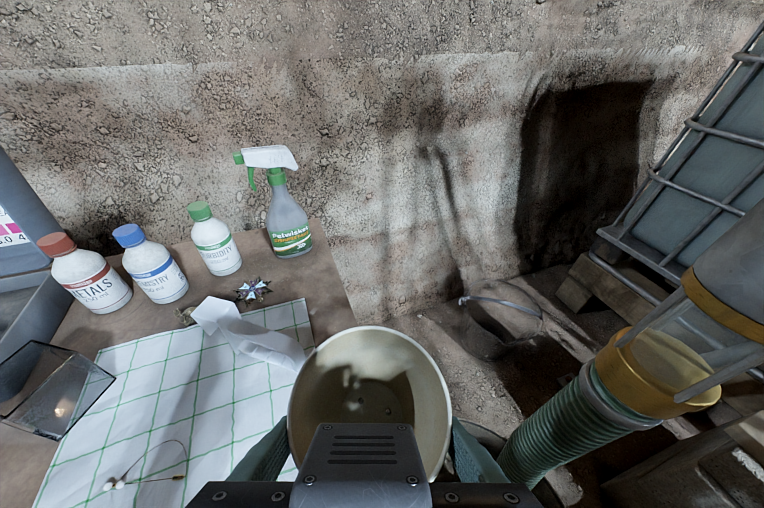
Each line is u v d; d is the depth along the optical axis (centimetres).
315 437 8.2
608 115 153.5
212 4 81.5
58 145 90.4
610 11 124.7
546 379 115.6
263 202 112.4
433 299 142.6
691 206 94.6
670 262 106.3
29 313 40.6
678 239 99.7
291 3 87.3
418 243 136.9
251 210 111.7
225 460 31.9
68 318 46.3
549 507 65.5
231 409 36.0
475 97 123.7
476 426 75.0
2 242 48.0
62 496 29.4
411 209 132.5
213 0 81.2
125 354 41.5
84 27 76.2
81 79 81.9
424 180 130.7
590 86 141.2
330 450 7.5
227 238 50.4
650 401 22.5
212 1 81.2
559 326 135.0
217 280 53.0
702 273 18.0
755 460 55.5
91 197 98.8
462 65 113.9
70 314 46.9
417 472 6.6
